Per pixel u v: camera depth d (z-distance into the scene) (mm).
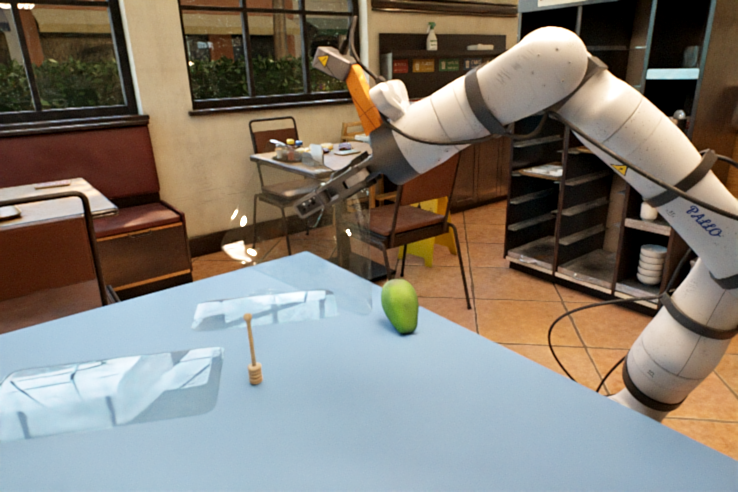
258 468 576
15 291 1414
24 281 1414
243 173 3470
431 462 576
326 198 568
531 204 3011
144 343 852
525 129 2798
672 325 646
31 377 766
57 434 642
